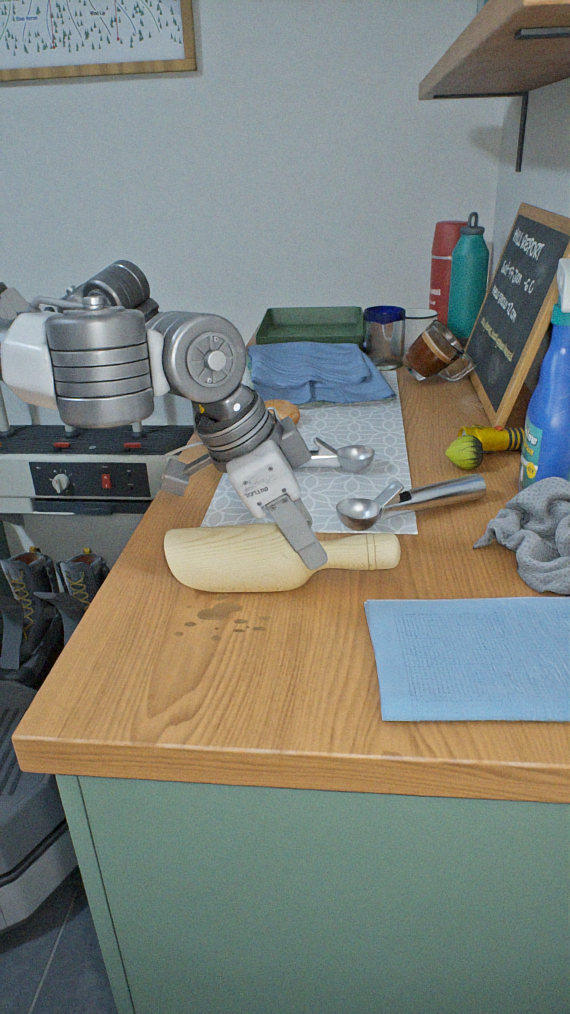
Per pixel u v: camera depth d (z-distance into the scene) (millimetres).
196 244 1679
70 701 556
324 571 716
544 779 489
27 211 1683
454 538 767
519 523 739
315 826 547
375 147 1547
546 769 485
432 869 556
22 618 1878
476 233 1394
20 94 1568
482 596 667
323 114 1528
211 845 569
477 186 1562
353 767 502
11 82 1558
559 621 614
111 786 549
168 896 606
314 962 630
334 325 1690
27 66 1530
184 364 535
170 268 1711
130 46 1494
